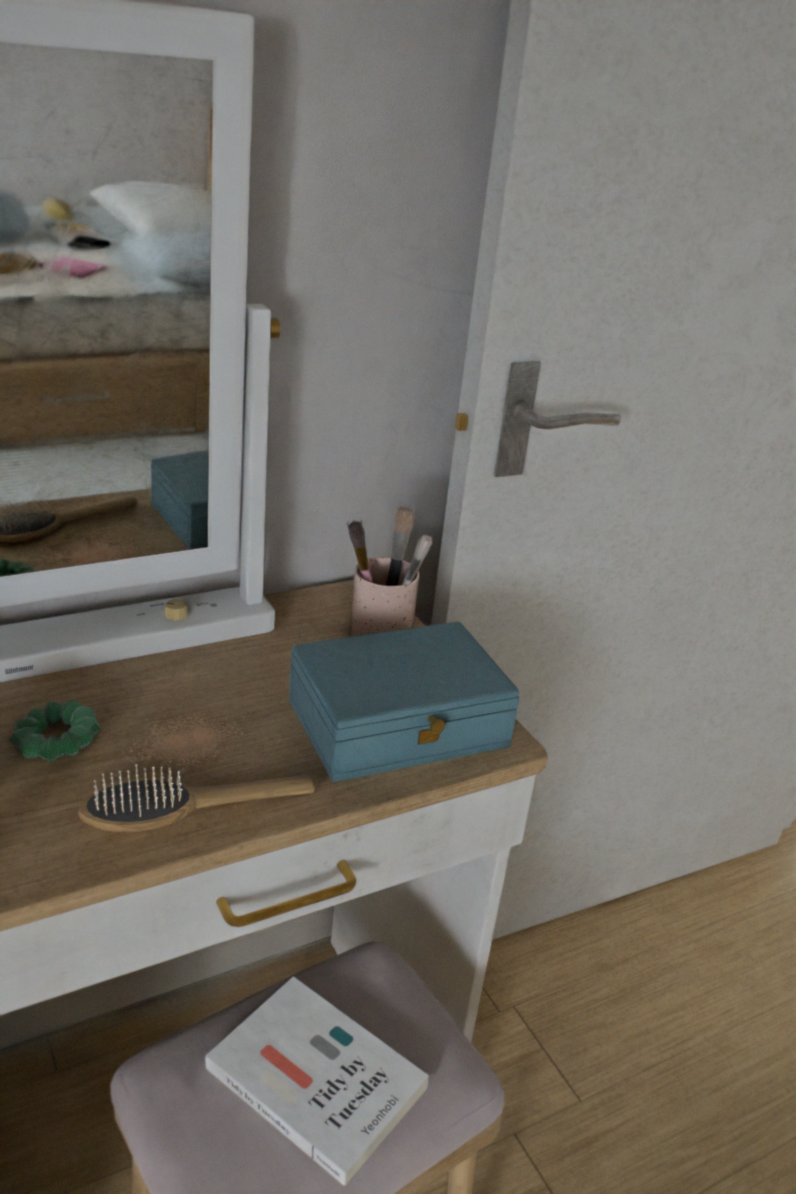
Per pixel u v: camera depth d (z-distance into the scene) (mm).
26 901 856
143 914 935
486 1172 1445
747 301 1327
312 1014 1105
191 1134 1000
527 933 1839
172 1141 995
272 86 1055
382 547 1427
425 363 1311
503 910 1776
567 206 1138
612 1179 1454
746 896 1974
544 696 1539
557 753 1623
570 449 1318
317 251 1167
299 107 1079
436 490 1423
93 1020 1598
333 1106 1012
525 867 1740
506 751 1100
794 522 1600
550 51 1039
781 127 1214
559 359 1238
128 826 930
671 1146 1507
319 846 1006
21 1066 1518
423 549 1177
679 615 1587
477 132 1189
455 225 1235
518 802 1129
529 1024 1669
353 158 1134
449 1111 1053
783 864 2064
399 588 1203
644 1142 1508
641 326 1269
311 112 1087
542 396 1254
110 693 1122
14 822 936
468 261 1268
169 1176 970
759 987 1782
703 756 1816
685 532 1497
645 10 1063
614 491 1391
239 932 1011
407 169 1170
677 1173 1471
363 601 1220
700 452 1428
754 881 2013
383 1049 1072
